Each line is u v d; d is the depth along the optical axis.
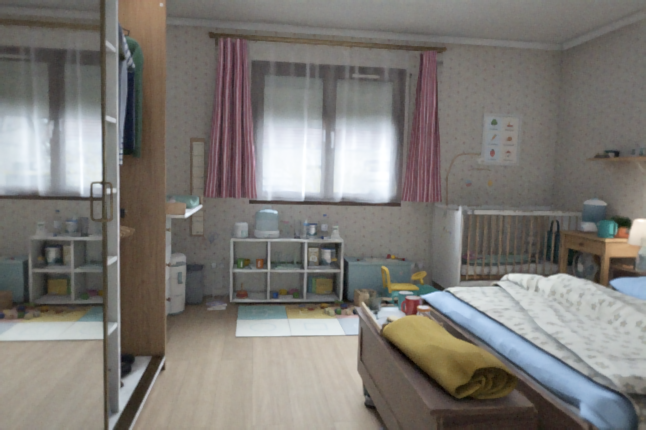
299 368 2.930
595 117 4.353
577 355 1.780
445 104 4.722
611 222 3.692
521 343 1.991
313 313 4.065
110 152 2.062
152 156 2.733
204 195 4.268
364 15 4.104
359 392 2.629
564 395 1.616
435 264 4.704
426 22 4.244
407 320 2.077
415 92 4.672
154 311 2.808
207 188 4.264
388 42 4.596
